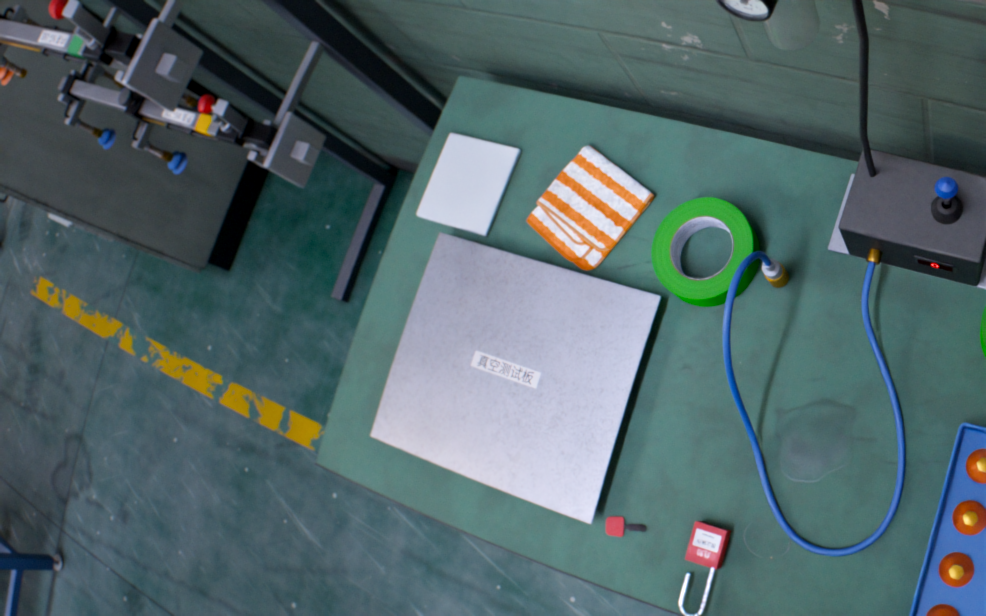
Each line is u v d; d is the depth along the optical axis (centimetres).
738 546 90.0
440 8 91.6
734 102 101.0
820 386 94.8
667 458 92.3
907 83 85.4
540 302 94.5
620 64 97.4
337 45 97.9
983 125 90.6
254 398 175.2
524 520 89.9
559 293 94.8
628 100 108.5
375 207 185.9
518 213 99.6
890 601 88.8
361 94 135.3
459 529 89.4
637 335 93.7
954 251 88.6
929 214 89.6
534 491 88.8
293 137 88.2
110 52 60.6
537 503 88.4
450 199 99.1
